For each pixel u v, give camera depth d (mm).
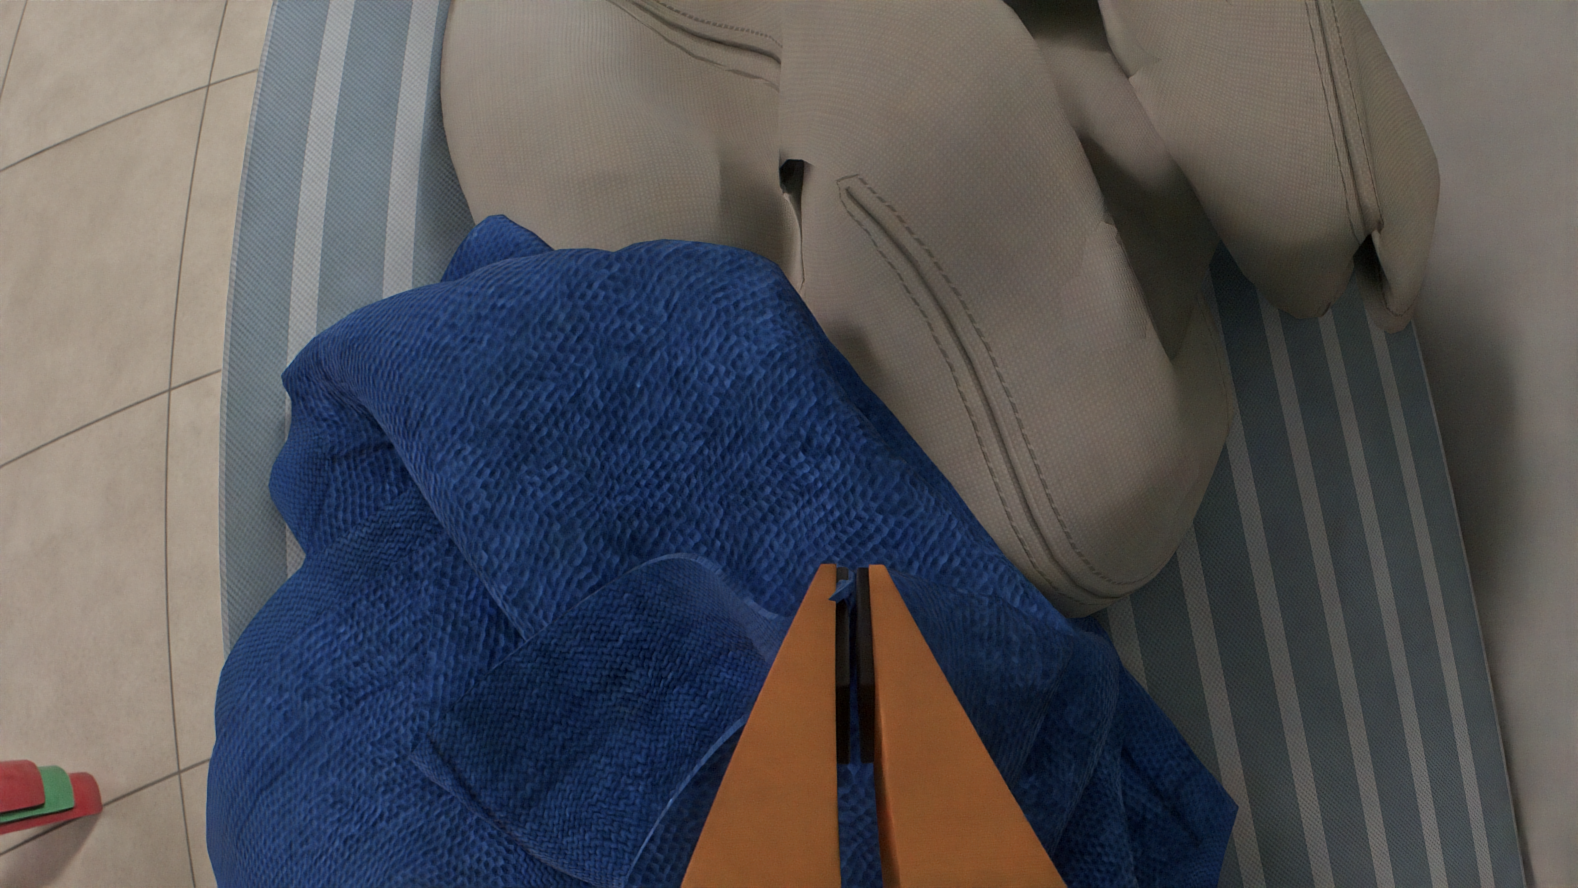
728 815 66
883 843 90
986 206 137
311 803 107
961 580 166
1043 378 161
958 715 90
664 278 120
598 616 125
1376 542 309
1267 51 172
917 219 137
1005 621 153
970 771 82
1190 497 235
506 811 120
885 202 134
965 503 169
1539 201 286
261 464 100
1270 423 281
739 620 130
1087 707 192
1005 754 163
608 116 124
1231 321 273
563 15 126
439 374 102
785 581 153
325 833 108
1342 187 183
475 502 110
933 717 88
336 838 109
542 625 124
